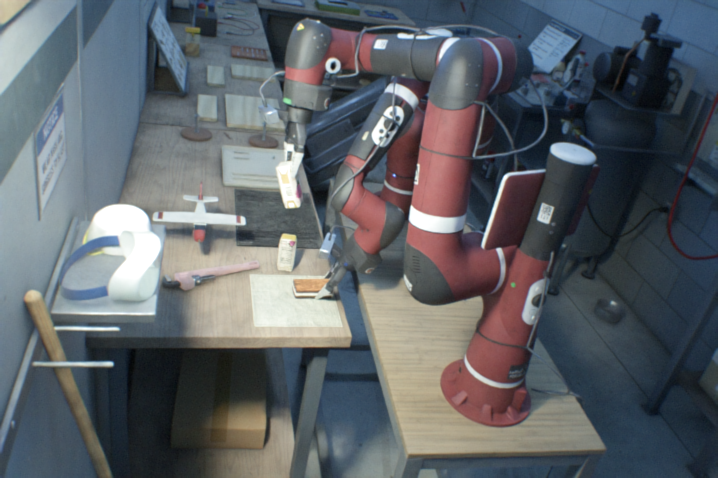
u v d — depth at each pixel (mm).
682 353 2669
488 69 1081
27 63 827
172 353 2264
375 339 1548
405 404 1370
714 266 3025
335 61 1369
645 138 3164
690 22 3235
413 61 1304
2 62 719
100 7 1402
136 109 2364
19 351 857
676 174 3302
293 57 1328
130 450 1879
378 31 5805
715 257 2884
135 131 2364
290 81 1350
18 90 792
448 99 1086
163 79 2983
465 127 1093
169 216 1680
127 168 2144
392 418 1378
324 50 1328
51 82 973
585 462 1370
